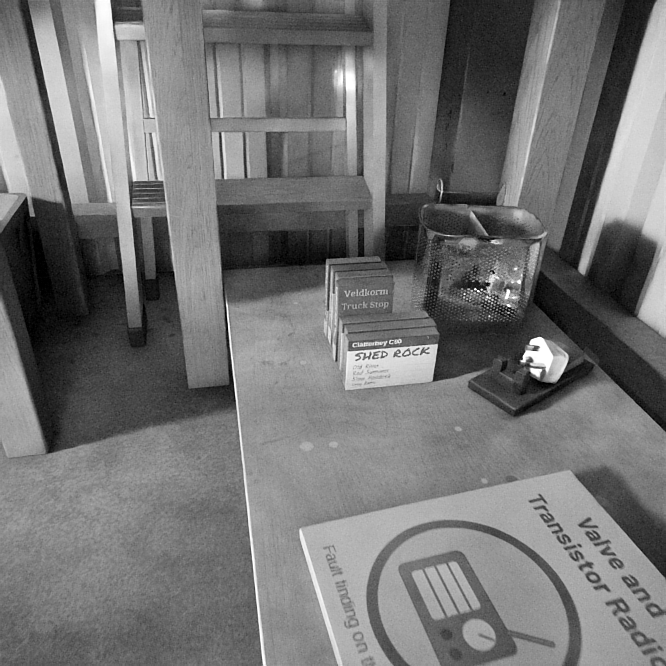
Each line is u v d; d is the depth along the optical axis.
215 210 0.847
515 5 1.106
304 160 1.309
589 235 1.026
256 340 0.789
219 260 0.889
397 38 1.218
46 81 1.129
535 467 0.604
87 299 1.192
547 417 0.674
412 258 1.494
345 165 1.149
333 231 1.412
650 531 0.540
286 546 0.510
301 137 1.281
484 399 0.698
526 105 0.895
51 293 1.266
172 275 1.361
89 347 1.096
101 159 1.236
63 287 1.150
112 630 0.637
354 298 0.707
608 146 0.961
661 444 0.642
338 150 1.313
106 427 0.910
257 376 0.720
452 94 1.218
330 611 0.446
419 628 0.437
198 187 0.825
